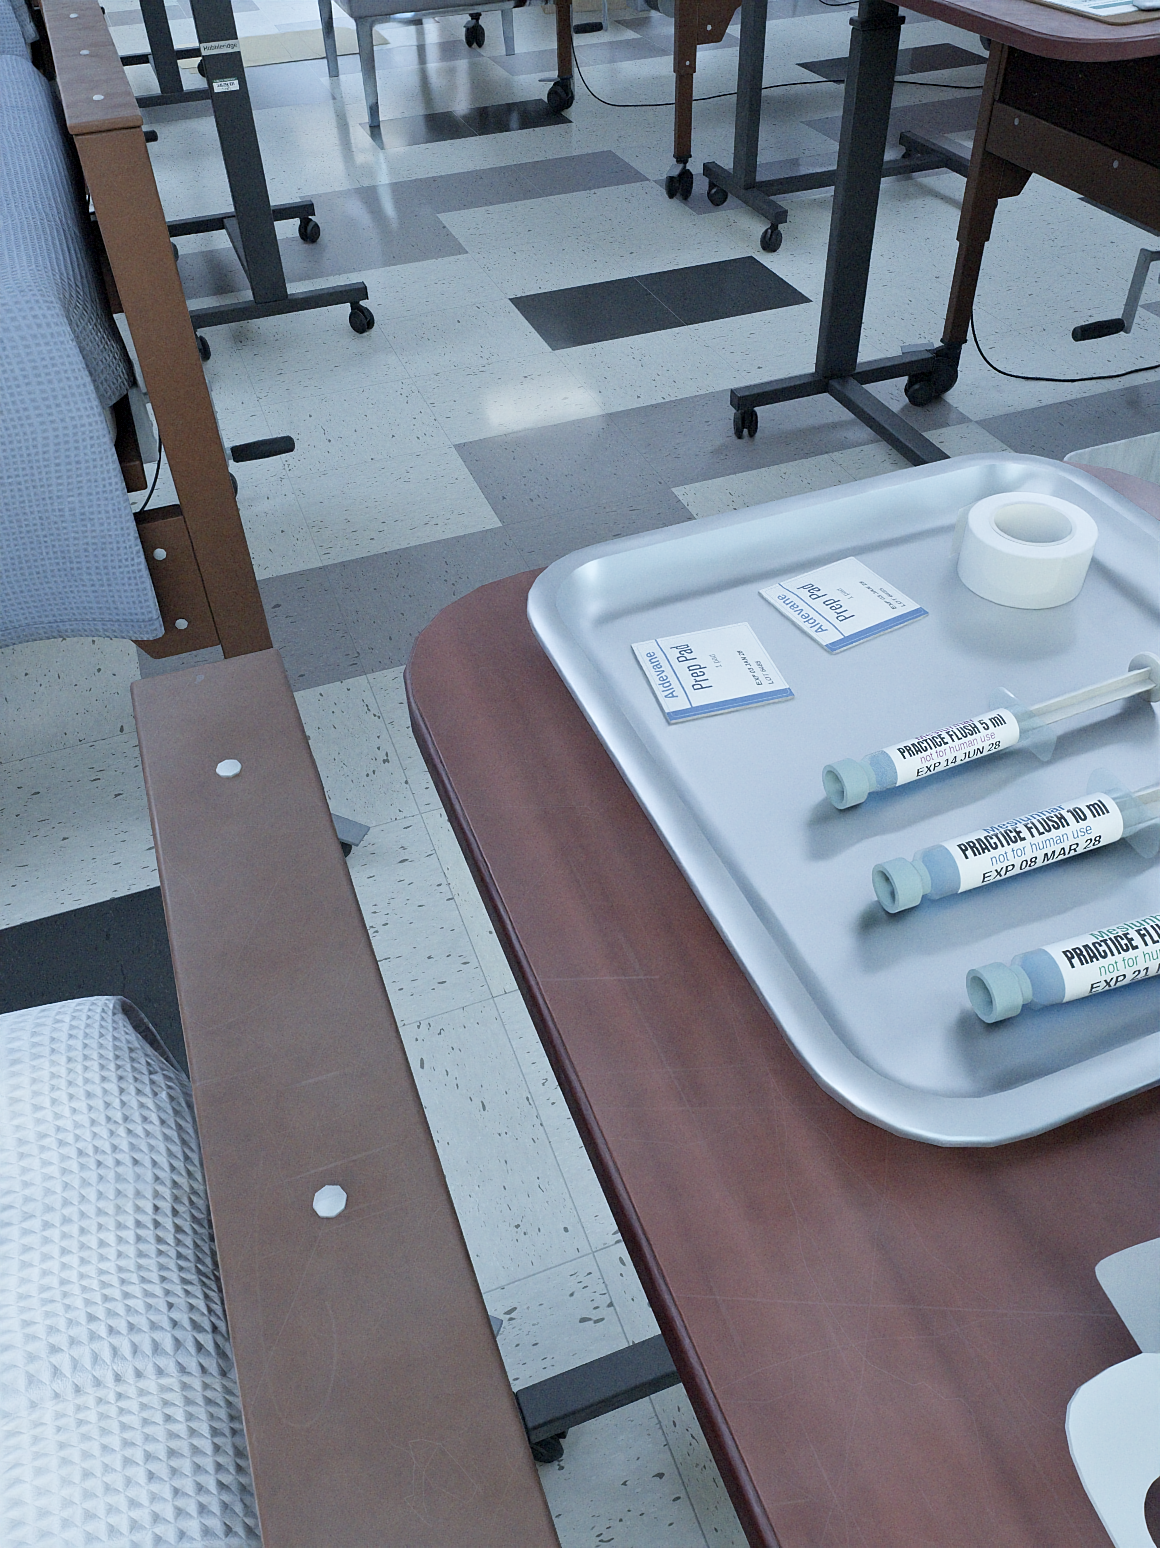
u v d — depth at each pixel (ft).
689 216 10.070
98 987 4.393
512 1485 0.776
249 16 16.295
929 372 7.440
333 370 8.126
